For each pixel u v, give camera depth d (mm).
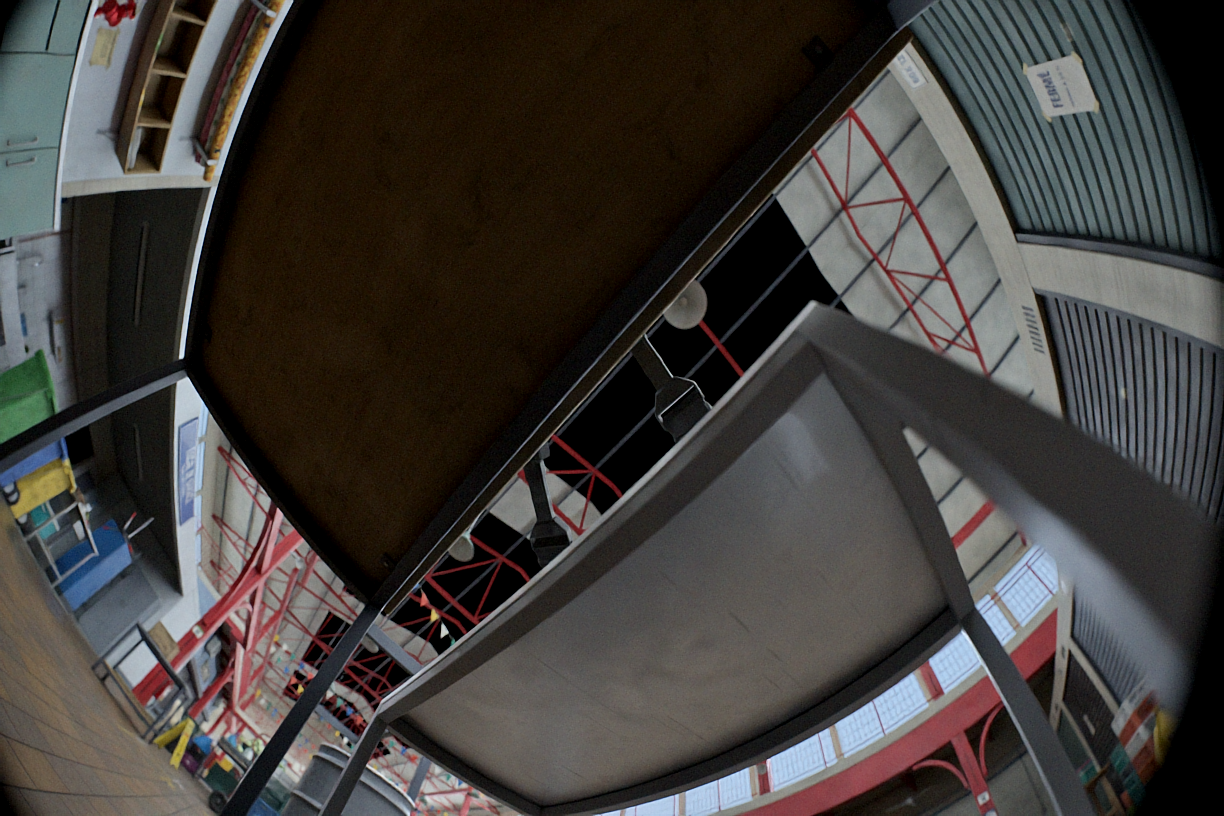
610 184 373
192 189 2423
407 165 399
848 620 362
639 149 356
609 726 495
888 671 357
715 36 298
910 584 333
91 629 3002
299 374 530
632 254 393
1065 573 53
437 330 462
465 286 437
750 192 348
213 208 430
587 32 320
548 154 373
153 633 2427
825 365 259
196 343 547
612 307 385
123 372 3725
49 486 1611
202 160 1753
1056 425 63
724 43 299
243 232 468
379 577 644
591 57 329
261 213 451
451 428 503
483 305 441
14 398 1030
